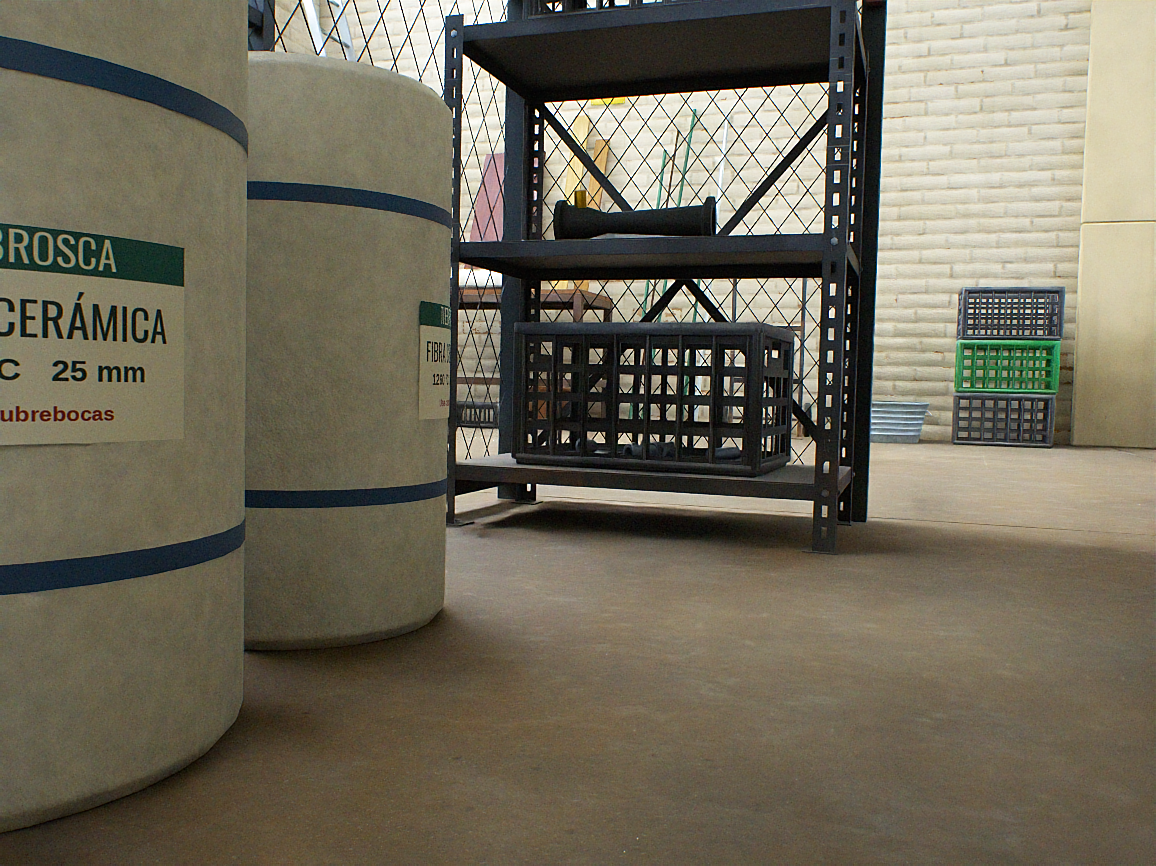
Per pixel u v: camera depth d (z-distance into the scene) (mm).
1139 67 5334
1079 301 5476
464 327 6758
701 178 6191
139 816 641
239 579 786
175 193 673
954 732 836
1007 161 5627
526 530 1907
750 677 979
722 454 2026
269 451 1013
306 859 589
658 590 1382
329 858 591
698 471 1844
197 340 698
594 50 2020
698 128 6190
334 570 1036
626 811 666
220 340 729
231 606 765
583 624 1177
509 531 1889
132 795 672
